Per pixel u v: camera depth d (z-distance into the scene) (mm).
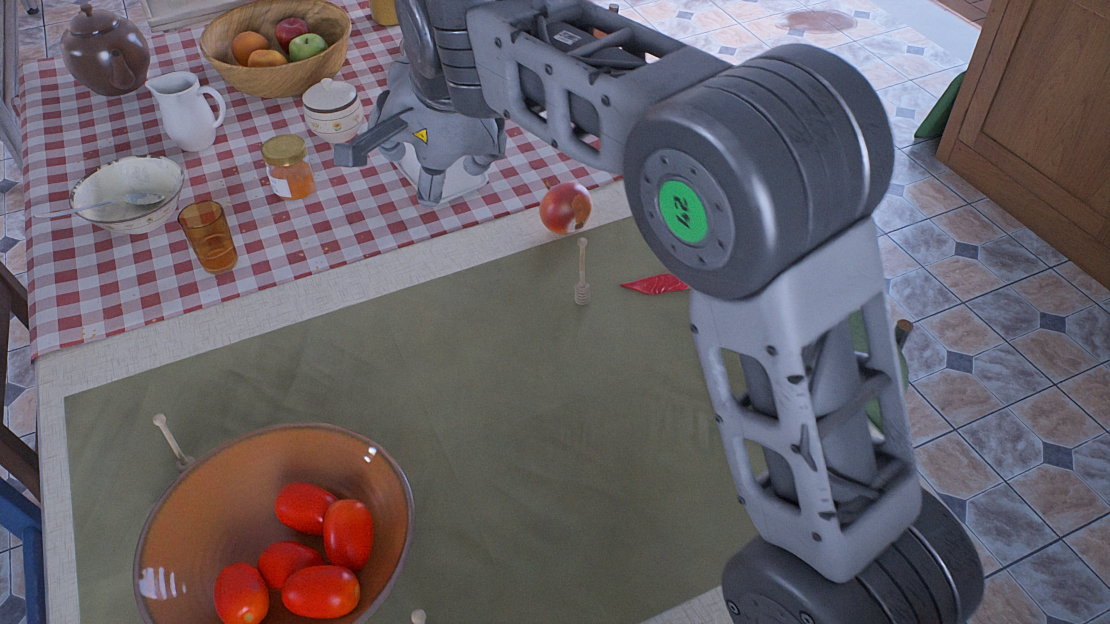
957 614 475
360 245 1227
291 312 1140
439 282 1173
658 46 450
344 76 1549
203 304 1151
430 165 724
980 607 1617
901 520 455
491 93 501
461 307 1139
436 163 720
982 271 2247
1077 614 1604
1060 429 1895
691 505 925
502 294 1155
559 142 466
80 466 975
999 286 2208
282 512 862
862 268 397
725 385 444
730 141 343
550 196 1187
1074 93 2106
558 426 1001
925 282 2223
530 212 1275
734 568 492
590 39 461
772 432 422
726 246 369
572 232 1222
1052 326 2108
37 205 1297
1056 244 2291
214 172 1356
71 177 1352
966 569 471
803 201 353
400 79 708
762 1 3308
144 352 1096
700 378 1047
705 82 378
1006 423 1909
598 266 1189
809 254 376
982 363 2031
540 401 1027
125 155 1392
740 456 461
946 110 2530
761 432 430
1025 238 2334
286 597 781
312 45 1500
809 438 406
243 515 896
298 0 1601
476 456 974
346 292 1165
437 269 1193
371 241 1233
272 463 918
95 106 1495
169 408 1031
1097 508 1757
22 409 1990
